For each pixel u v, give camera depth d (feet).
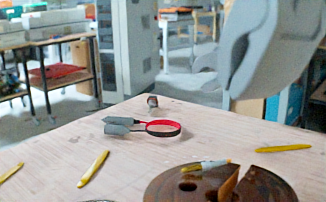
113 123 2.132
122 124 2.134
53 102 10.555
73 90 11.956
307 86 6.934
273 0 0.748
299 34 0.845
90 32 10.244
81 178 1.494
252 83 0.889
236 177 1.414
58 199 1.332
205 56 1.884
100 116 2.361
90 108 9.906
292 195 1.147
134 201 1.338
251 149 1.790
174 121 2.132
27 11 17.551
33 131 8.118
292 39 0.827
